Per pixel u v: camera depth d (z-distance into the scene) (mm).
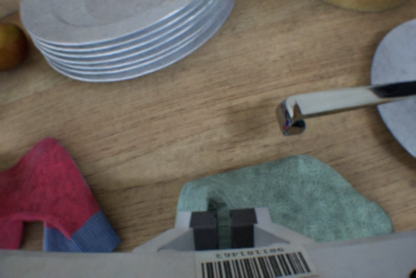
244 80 385
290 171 292
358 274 85
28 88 436
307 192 299
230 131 360
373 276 84
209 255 100
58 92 423
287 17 418
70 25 345
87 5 400
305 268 90
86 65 352
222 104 376
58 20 354
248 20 424
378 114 342
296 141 344
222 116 370
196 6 328
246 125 361
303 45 395
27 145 395
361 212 284
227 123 365
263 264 94
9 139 404
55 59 363
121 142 375
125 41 321
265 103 368
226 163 346
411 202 298
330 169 304
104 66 347
